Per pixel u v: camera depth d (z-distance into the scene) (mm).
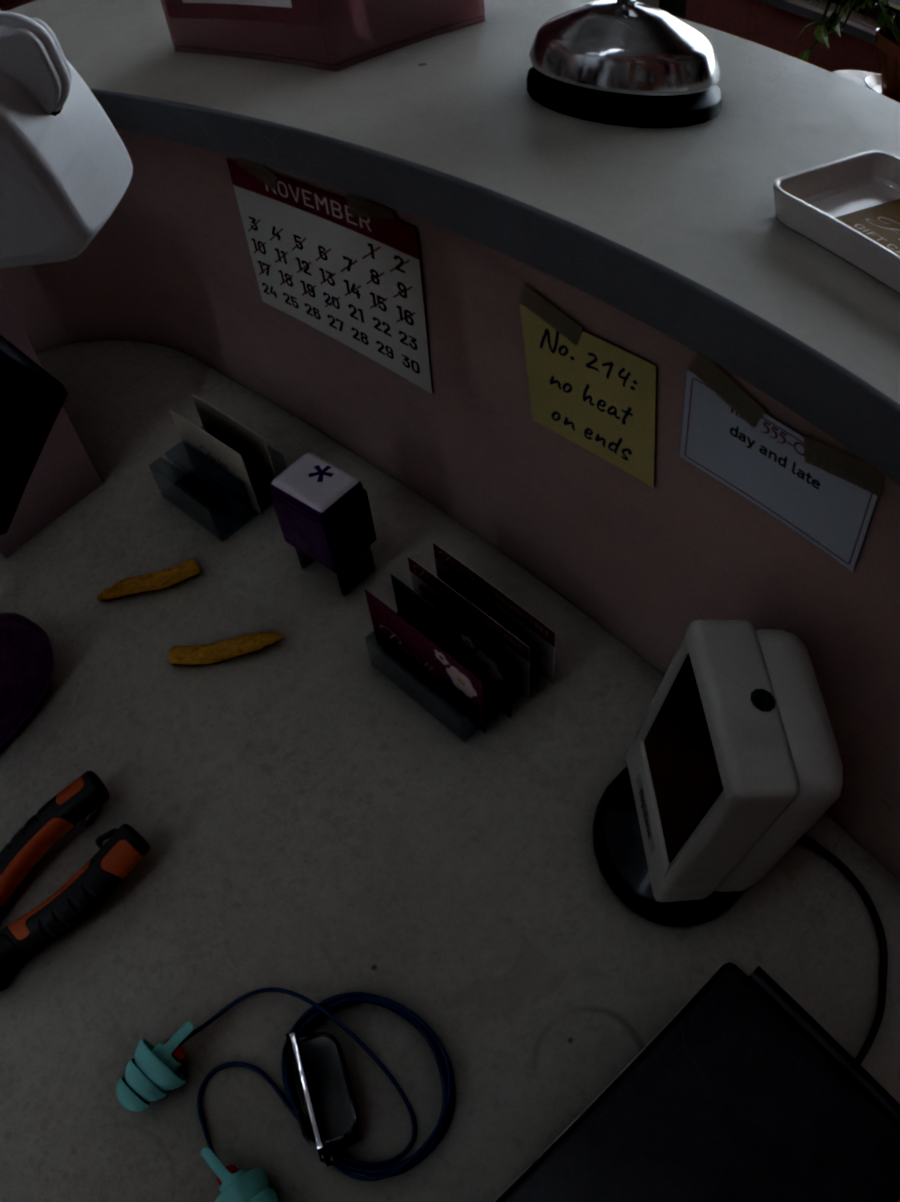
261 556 585
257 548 587
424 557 575
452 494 558
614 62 251
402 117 290
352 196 369
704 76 258
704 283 248
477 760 537
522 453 469
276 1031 508
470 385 449
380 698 551
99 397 644
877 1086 382
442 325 420
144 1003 517
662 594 481
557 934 510
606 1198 377
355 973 512
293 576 579
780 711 377
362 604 569
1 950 508
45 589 595
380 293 427
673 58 247
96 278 593
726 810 379
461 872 522
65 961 526
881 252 233
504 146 278
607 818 505
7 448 296
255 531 591
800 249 252
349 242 403
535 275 344
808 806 379
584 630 554
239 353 593
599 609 541
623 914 510
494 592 507
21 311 624
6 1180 498
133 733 559
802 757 370
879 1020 479
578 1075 491
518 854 522
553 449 447
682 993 497
